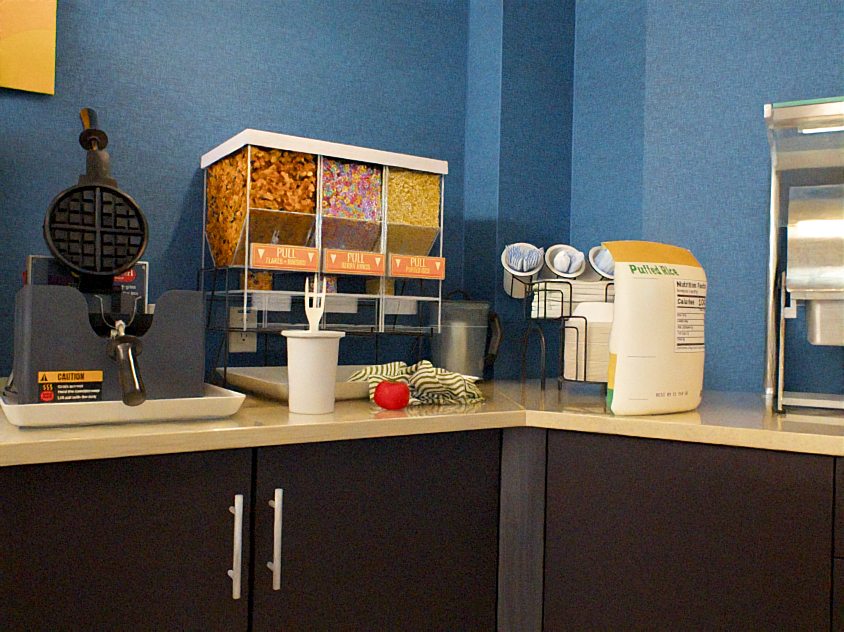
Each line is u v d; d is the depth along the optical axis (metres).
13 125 1.552
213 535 1.084
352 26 1.983
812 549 1.177
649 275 1.331
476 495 1.347
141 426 1.070
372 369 1.589
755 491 1.217
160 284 1.719
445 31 2.147
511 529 1.378
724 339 1.877
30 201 1.571
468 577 1.339
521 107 2.098
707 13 1.907
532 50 2.118
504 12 2.061
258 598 1.123
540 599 1.382
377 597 1.236
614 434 1.332
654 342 1.333
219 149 1.622
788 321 1.809
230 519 1.098
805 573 1.181
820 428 1.226
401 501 1.260
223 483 1.091
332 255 1.558
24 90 1.543
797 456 1.189
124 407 1.071
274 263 1.489
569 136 2.200
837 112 1.295
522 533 1.380
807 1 1.800
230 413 1.166
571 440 1.362
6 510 0.939
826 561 1.168
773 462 1.205
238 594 1.068
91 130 1.414
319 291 1.566
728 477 1.236
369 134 2.015
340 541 1.197
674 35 1.944
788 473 1.194
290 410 1.262
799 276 1.394
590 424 1.320
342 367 1.858
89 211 1.356
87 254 1.345
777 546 1.200
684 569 1.267
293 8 1.890
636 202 1.994
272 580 1.135
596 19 2.135
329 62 1.947
